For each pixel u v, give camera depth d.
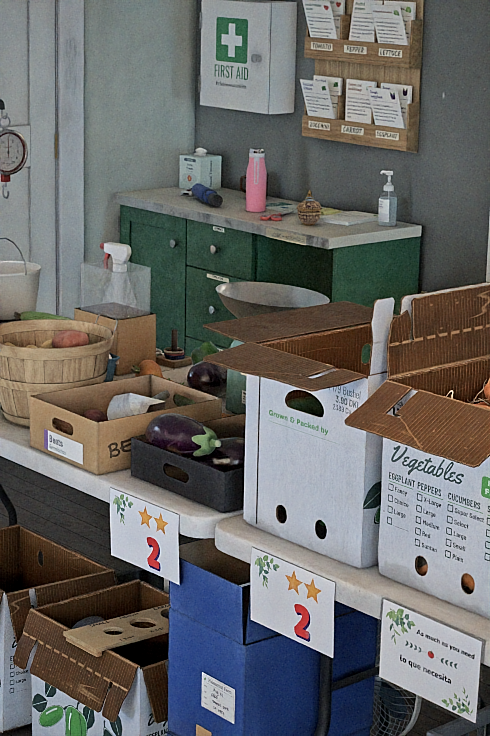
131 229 6.437
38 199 6.348
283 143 6.384
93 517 5.412
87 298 6.586
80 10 6.273
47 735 3.803
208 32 6.399
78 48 6.302
